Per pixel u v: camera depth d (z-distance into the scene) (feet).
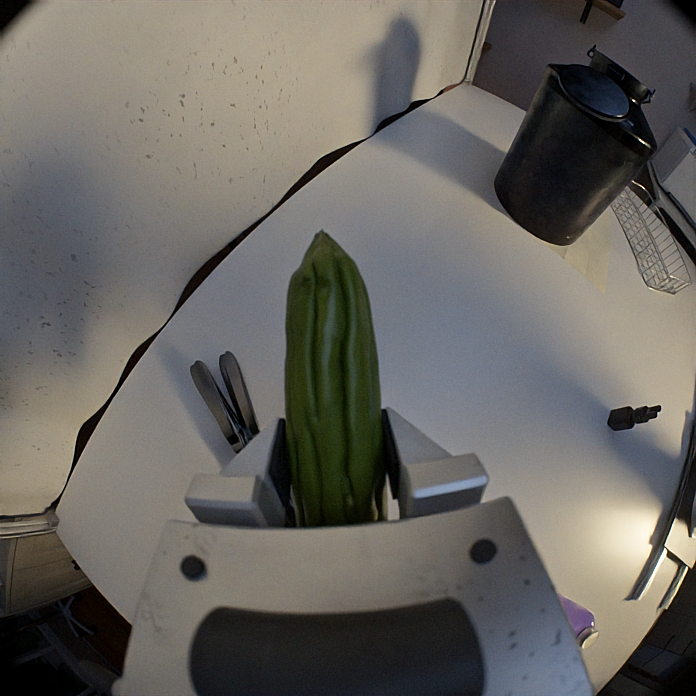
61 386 0.764
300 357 0.304
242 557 0.170
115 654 1.765
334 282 0.311
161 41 0.385
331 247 0.346
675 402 1.107
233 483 0.235
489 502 0.198
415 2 0.864
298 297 0.316
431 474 0.233
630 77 0.421
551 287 1.299
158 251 0.975
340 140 1.507
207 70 0.586
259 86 0.791
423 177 1.495
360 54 1.009
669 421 1.069
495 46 2.221
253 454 0.291
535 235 1.387
